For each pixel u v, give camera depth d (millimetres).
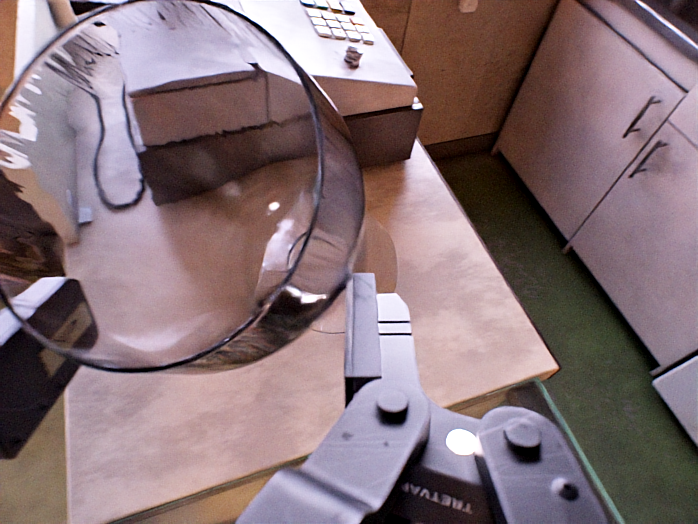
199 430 453
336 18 628
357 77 549
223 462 438
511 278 1690
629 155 1386
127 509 411
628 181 1410
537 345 532
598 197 1531
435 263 586
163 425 453
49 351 105
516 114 1814
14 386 94
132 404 462
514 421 67
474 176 1973
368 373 80
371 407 72
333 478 62
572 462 63
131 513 410
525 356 523
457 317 545
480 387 499
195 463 436
